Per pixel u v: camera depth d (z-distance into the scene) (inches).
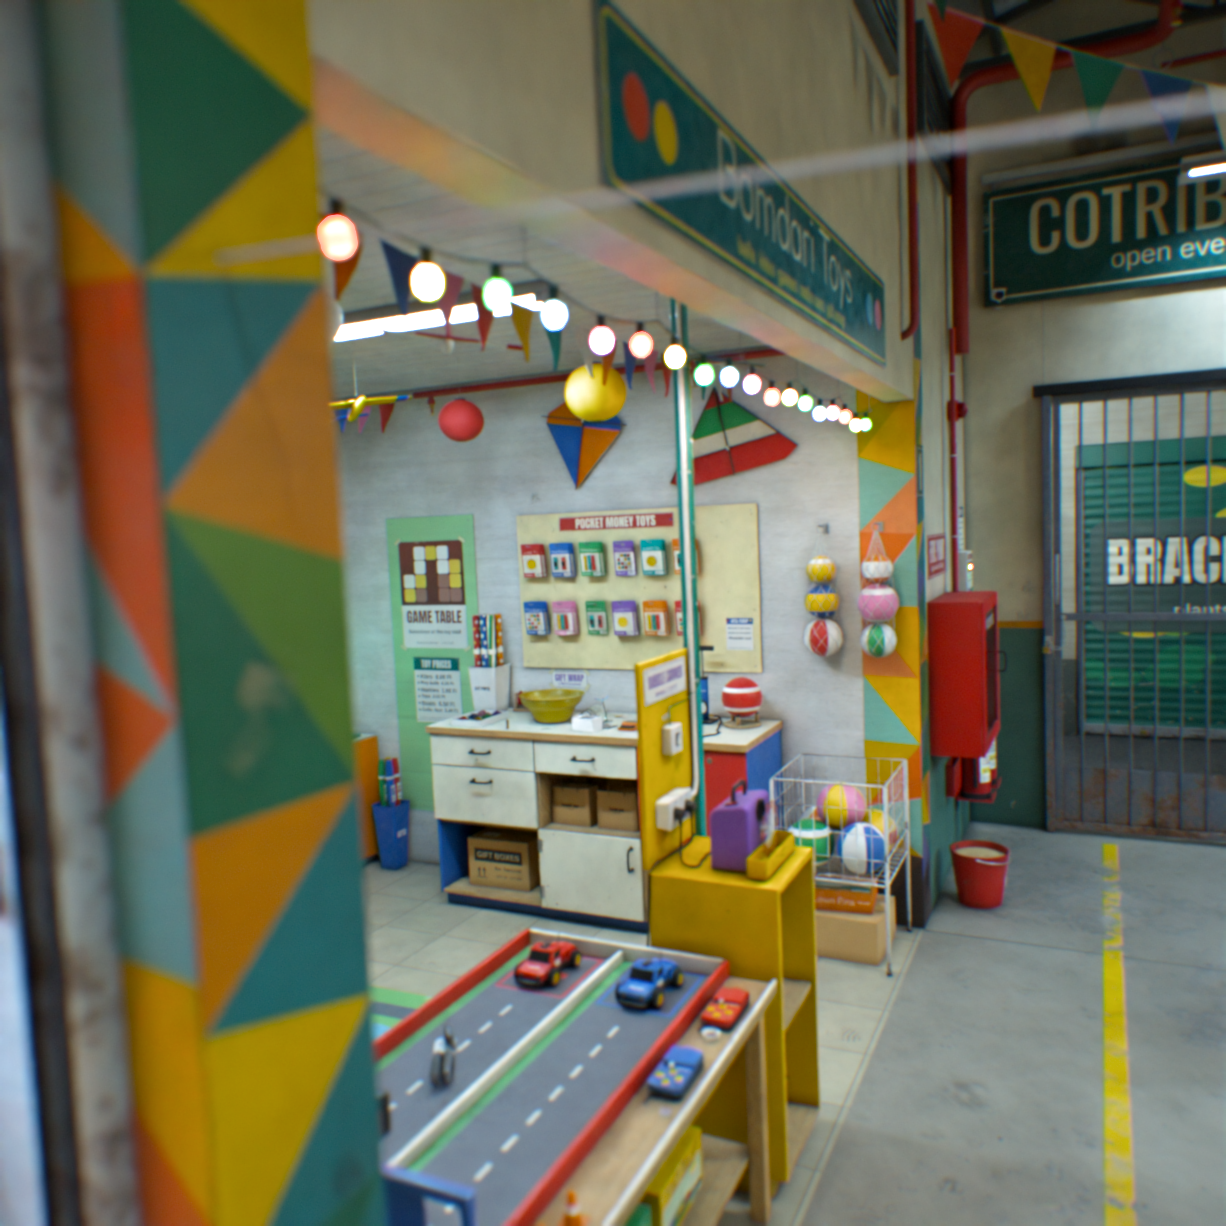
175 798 34.01
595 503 193.81
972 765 207.17
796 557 177.38
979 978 154.00
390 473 214.62
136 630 34.09
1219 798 207.94
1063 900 183.26
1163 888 187.04
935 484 187.38
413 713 217.50
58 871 34.04
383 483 215.68
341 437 219.54
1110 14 205.92
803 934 115.65
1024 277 215.76
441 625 212.06
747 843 106.64
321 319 39.86
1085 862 202.41
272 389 37.49
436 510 210.27
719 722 181.68
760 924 103.41
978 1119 118.35
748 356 166.39
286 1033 38.02
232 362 35.77
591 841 177.32
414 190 89.85
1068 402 213.29
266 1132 37.11
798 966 116.28
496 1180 73.00
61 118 33.39
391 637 218.53
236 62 36.03
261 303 37.02
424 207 94.59
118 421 33.54
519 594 203.22
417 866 217.58
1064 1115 118.46
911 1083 126.38
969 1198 104.85
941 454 194.52
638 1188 71.49
